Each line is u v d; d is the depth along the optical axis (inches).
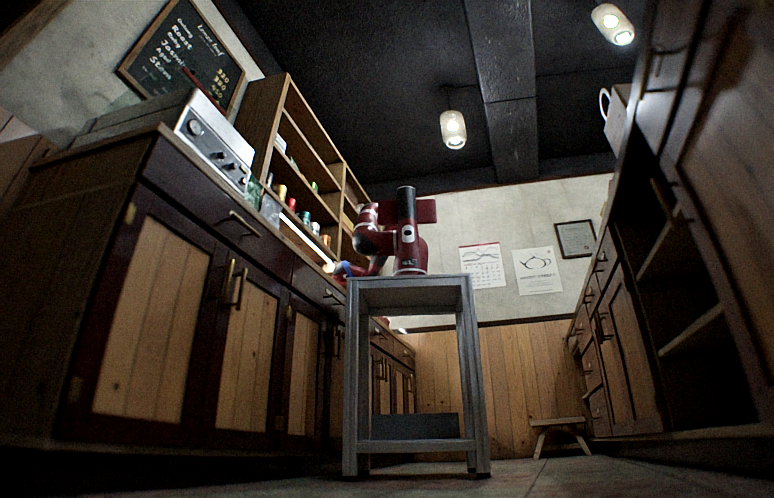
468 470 59.85
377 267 92.01
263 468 46.64
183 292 37.26
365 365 69.45
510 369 112.56
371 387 81.29
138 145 36.29
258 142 77.88
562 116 127.29
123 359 29.19
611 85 114.47
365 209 87.48
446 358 118.38
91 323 26.81
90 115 49.07
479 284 128.22
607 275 57.06
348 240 115.36
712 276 26.36
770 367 20.61
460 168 152.31
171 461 33.83
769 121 17.68
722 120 21.86
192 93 42.81
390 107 124.14
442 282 62.68
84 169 36.86
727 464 30.44
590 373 80.15
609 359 63.50
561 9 92.01
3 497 21.55
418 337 123.63
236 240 46.47
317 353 61.71
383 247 76.41
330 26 97.13
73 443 23.85
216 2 79.48
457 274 63.17
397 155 145.17
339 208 109.69
